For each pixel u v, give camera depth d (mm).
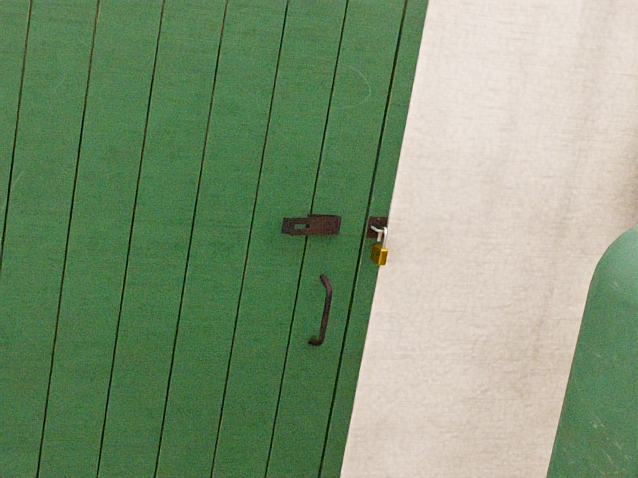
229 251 2964
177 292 2952
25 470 2955
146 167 2849
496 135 3093
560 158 3165
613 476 2052
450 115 3041
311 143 2955
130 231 2891
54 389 2923
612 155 3208
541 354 3303
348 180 3008
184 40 2799
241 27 2830
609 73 3143
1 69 2696
